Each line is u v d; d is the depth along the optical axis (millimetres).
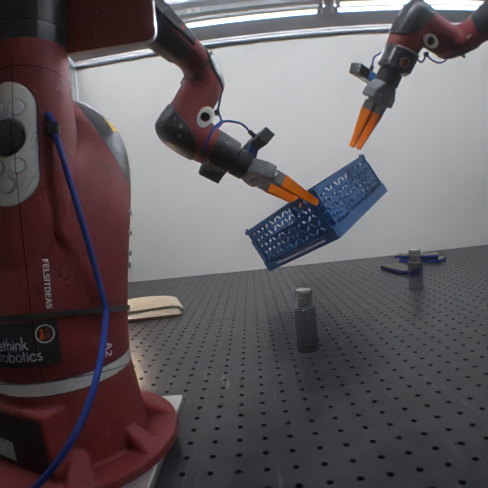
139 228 1549
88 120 374
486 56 1427
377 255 1522
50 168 308
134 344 716
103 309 317
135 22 350
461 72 1439
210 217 1534
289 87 1475
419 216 1501
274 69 1470
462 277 962
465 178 1479
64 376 298
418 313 708
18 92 296
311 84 1470
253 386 486
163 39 667
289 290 1067
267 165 779
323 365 527
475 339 538
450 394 395
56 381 296
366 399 415
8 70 295
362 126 915
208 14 2503
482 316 634
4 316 289
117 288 344
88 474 284
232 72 1478
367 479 284
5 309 291
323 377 488
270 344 641
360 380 465
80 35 348
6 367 292
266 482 297
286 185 802
